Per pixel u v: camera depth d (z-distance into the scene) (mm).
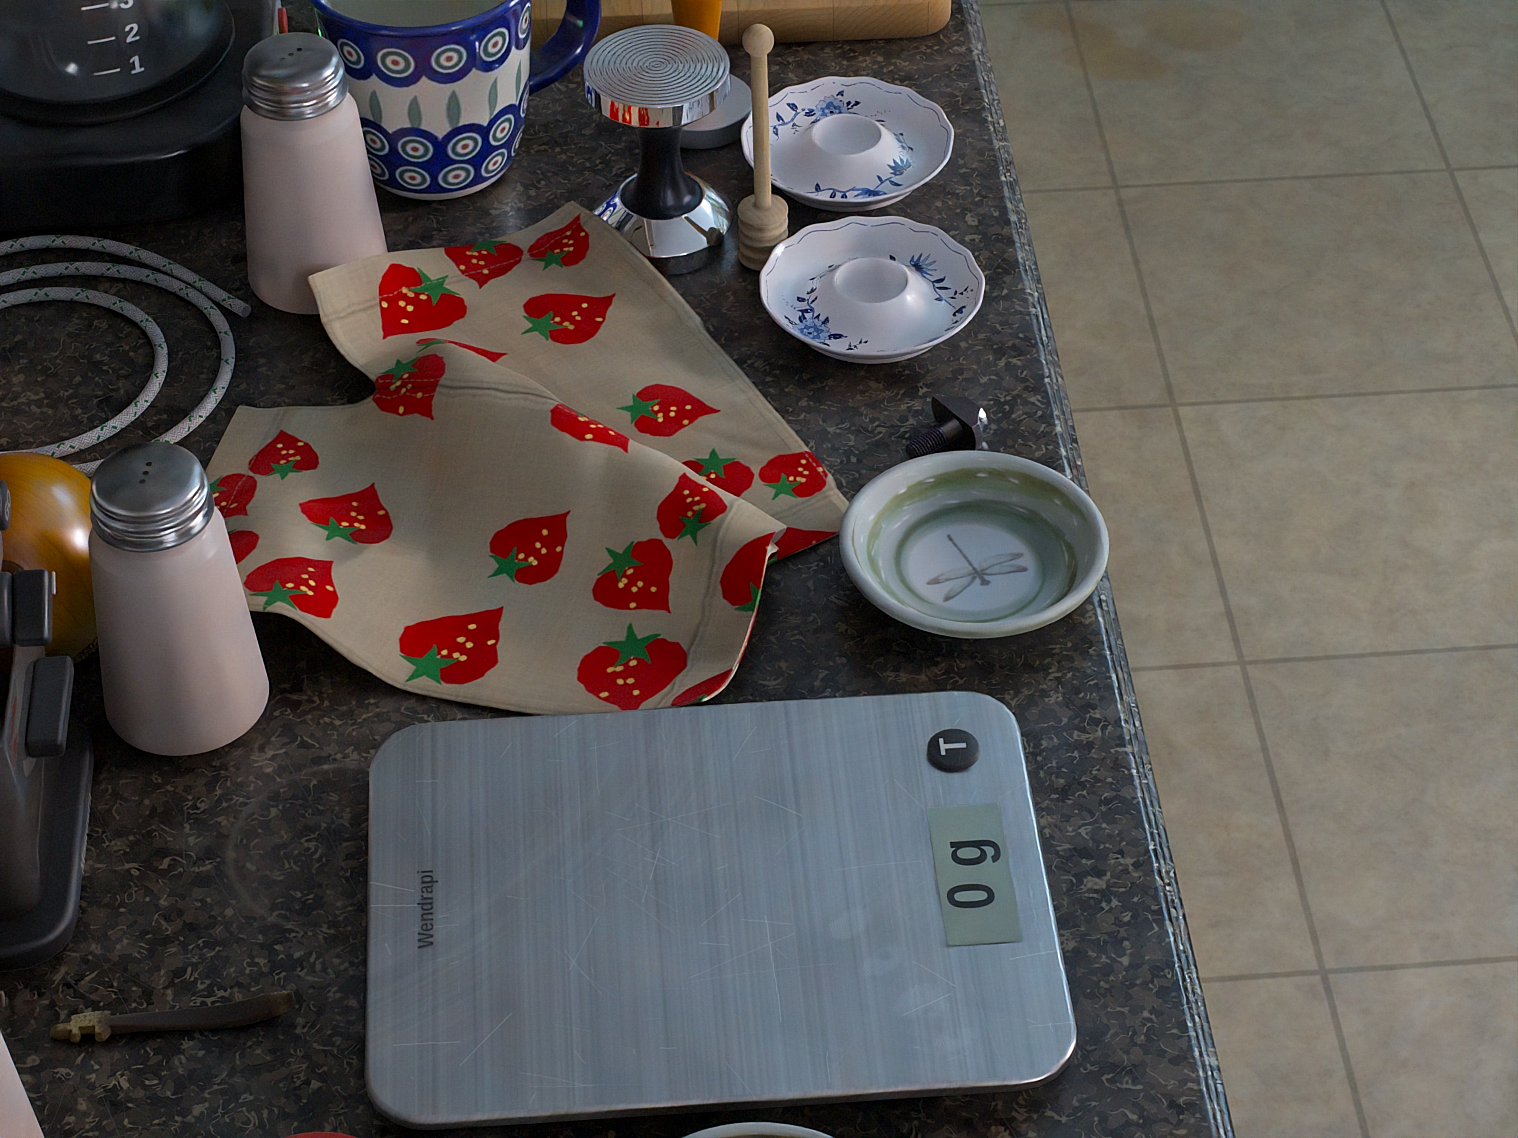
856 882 1035
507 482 1184
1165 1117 986
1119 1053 1005
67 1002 1025
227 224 1327
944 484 1181
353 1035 1014
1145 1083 996
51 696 1022
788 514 1187
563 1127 987
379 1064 983
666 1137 984
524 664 1131
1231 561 2513
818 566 1171
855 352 1236
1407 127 2937
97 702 1124
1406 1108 2121
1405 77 2996
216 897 1057
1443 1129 2108
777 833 1051
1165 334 2720
